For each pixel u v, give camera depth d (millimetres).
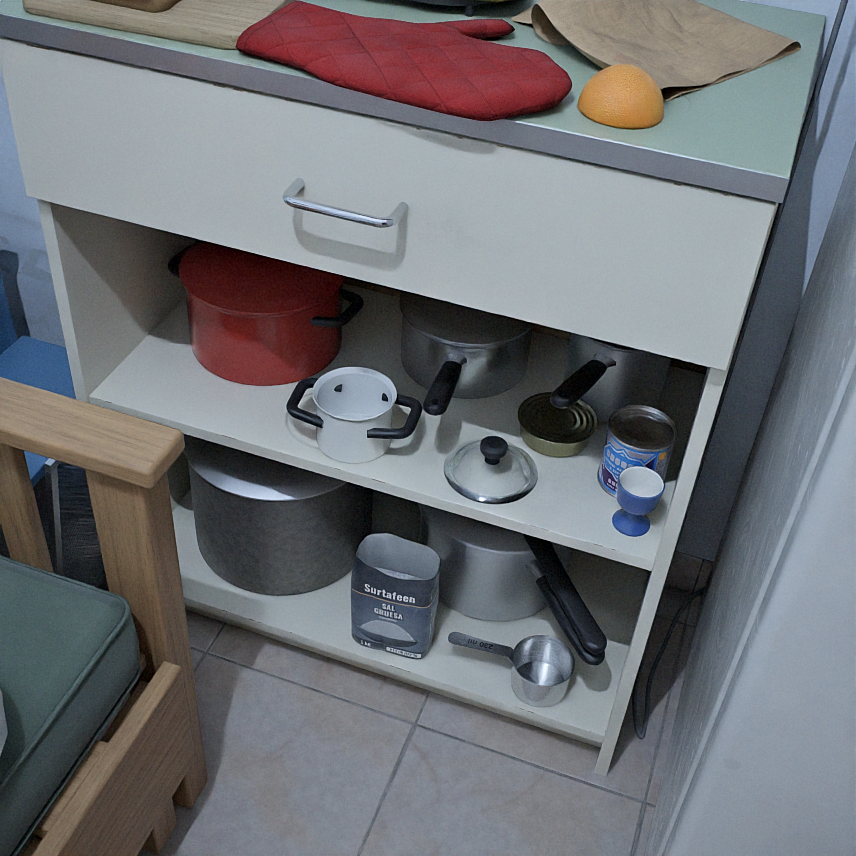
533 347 1430
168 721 1141
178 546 1564
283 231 1030
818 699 776
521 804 1375
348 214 946
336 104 924
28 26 981
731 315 923
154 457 961
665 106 915
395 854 1315
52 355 1648
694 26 1042
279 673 1503
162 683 1118
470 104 863
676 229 892
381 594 1367
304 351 1320
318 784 1380
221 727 1434
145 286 1364
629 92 869
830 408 712
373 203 976
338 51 918
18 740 939
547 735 1454
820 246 1165
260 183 1005
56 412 998
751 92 947
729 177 846
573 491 1229
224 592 1505
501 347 1297
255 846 1313
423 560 1394
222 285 1276
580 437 1258
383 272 1019
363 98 911
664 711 1495
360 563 1348
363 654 1439
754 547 963
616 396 1291
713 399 1001
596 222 913
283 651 1532
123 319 1334
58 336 1793
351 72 895
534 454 1272
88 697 1013
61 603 1048
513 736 1449
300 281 1289
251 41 930
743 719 816
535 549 1384
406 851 1319
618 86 871
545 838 1342
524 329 1304
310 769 1395
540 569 1409
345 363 1381
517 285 978
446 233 970
